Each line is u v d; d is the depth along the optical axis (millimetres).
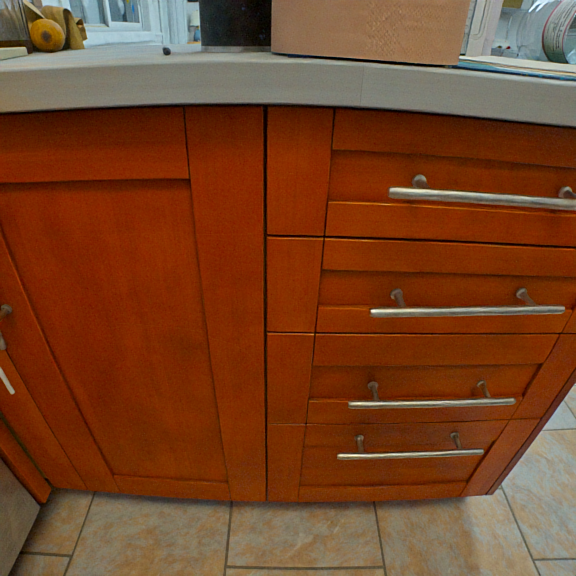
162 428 645
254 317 492
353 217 413
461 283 469
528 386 580
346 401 589
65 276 465
